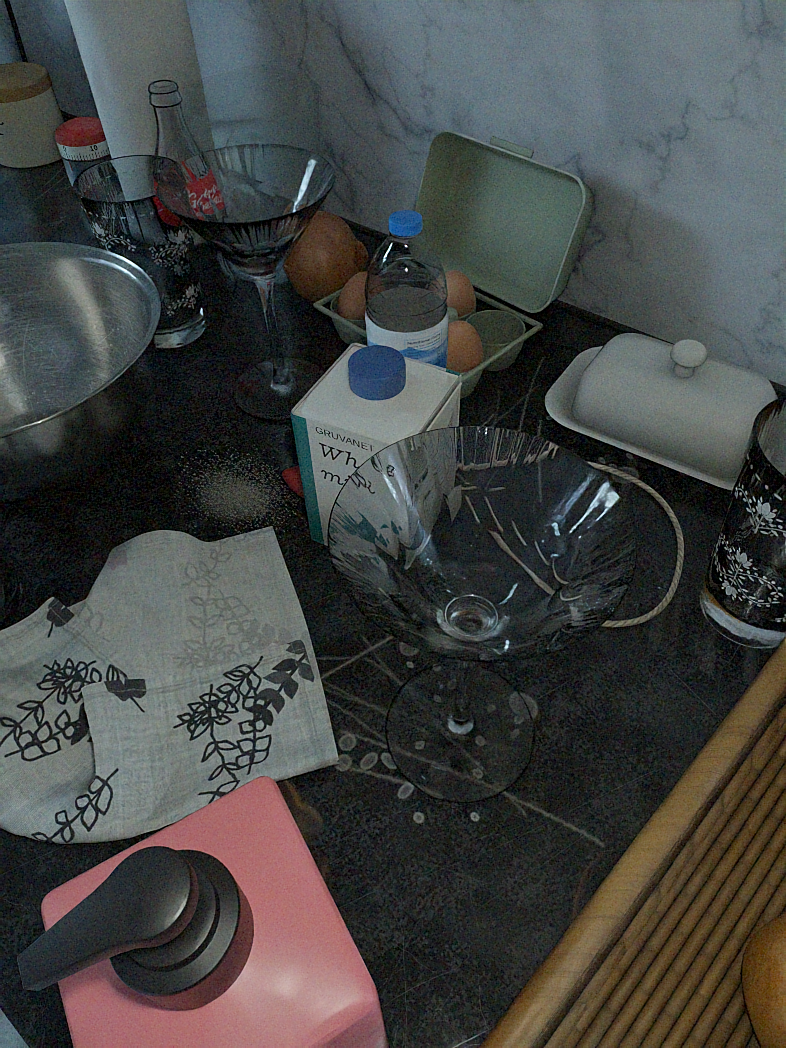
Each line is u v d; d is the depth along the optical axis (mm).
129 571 441
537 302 591
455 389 411
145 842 231
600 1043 291
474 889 337
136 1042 194
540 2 511
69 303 552
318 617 437
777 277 521
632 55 494
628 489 501
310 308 655
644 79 498
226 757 377
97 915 167
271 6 657
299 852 228
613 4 483
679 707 394
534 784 368
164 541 449
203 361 606
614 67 506
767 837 342
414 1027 302
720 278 547
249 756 376
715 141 493
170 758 378
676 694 399
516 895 335
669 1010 298
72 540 480
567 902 332
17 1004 310
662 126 509
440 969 316
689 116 494
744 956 301
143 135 667
